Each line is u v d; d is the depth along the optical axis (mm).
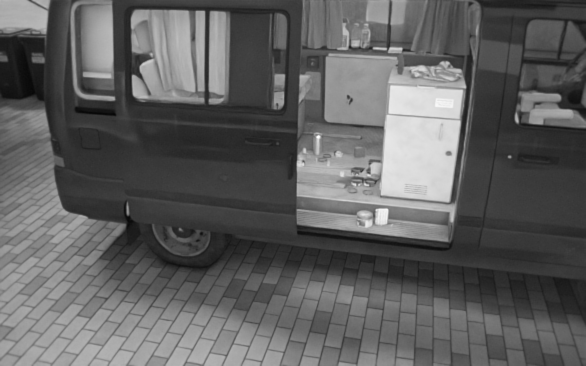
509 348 3019
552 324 3198
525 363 2909
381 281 3610
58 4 3228
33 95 7624
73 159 3528
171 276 3666
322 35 4416
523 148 2822
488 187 2950
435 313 3304
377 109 4628
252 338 3115
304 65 4671
